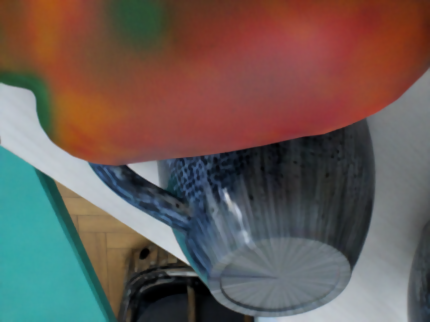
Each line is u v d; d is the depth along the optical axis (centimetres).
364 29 8.2
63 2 8.9
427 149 20.8
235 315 160.0
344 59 8.5
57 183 153.0
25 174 26.8
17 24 10.0
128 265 170.4
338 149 16.2
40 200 28.0
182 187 16.6
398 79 9.1
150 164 20.8
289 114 9.6
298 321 28.3
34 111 19.0
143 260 165.7
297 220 15.1
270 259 15.7
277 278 16.3
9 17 10.1
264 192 15.3
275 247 15.4
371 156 17.5
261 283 16.5
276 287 16.6
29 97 18.6
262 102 9.3
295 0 8.0
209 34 8.6
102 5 8.8
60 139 11.2
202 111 9.6
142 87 9.5
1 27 10.5
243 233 15.2
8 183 27.1
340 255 15.6
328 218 15.4
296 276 16.3
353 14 8.1
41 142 19.9
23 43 10.1
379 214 23.1
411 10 8.2
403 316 28.3
